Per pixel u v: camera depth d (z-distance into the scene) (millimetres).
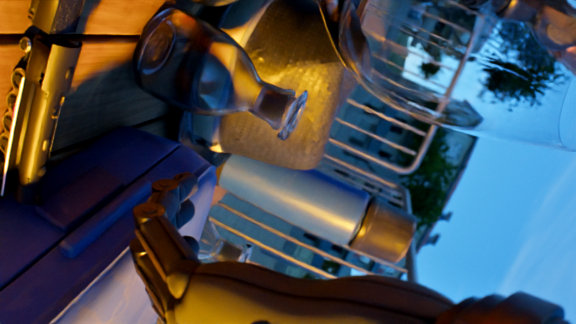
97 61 233
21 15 163
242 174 550
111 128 276
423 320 100
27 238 165
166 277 129
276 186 546
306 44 381
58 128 217
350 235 535
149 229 149
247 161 556
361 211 542
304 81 379
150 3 265
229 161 554
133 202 215
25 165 168
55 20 161
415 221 555
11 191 174
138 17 258
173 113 380
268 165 557
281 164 441
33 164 168
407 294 108
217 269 123
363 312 103
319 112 390
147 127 331
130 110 293
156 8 275
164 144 278
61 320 141
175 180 190
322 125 396
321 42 385
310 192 546
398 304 104
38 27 161
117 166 240
